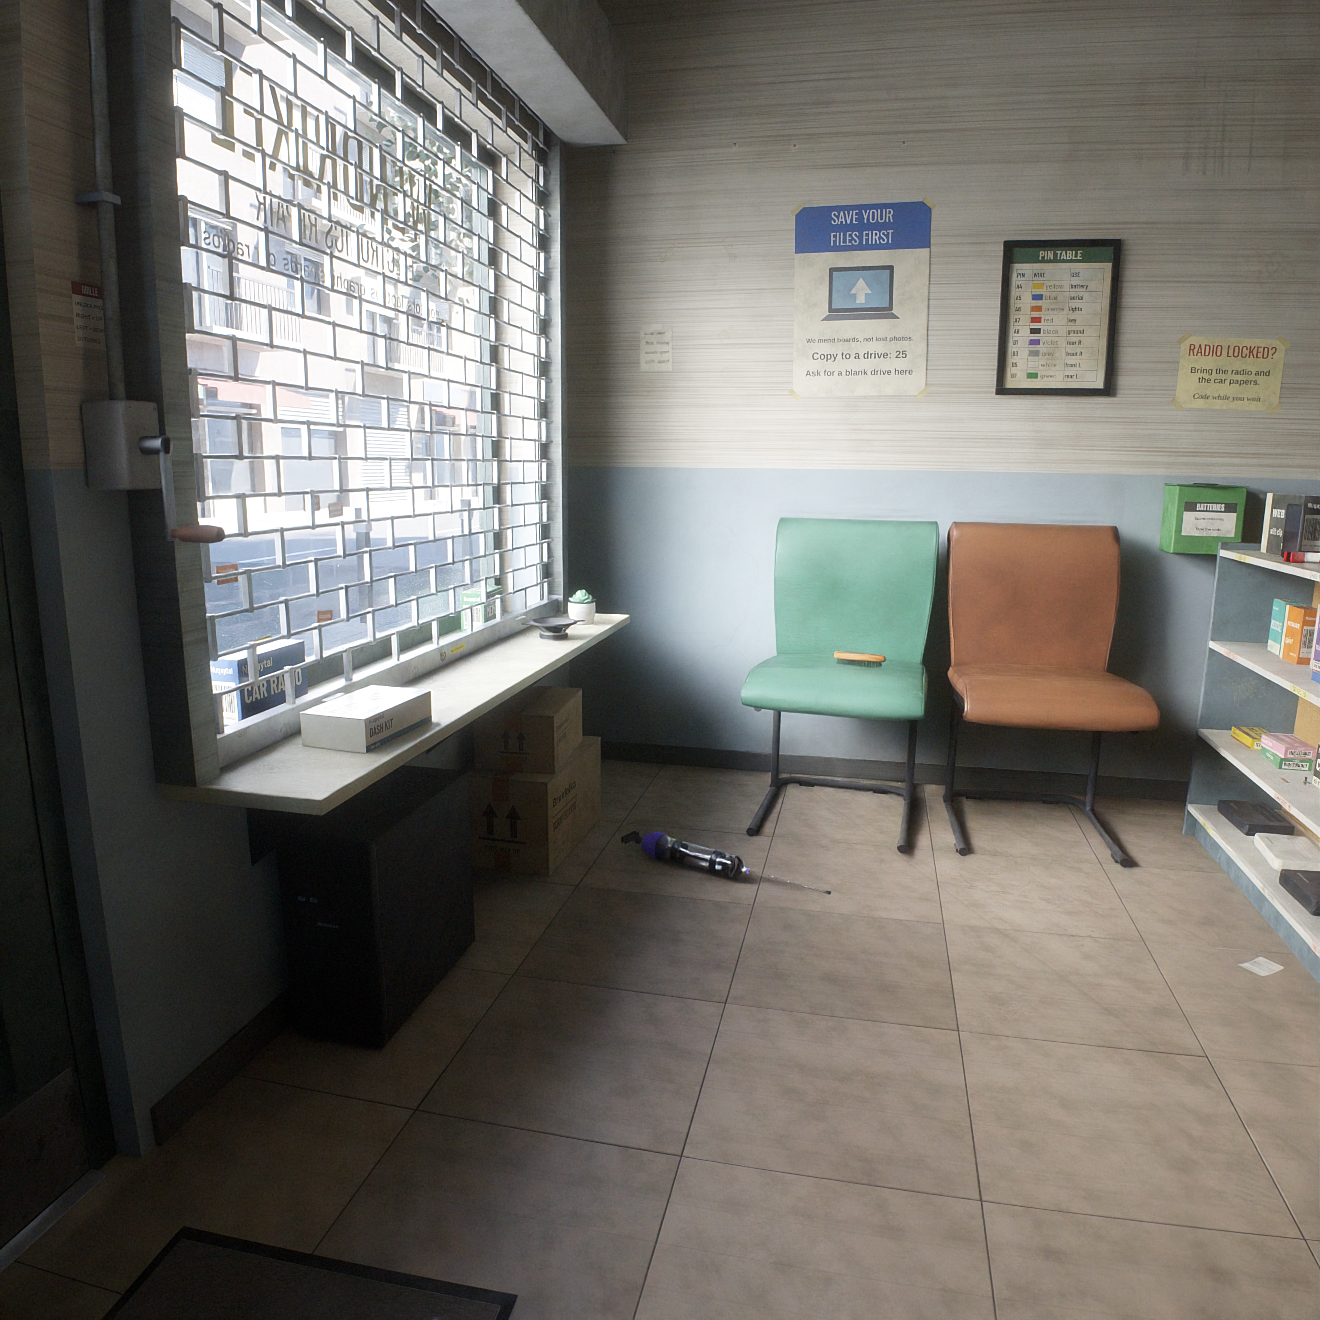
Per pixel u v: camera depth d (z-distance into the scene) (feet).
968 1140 4.857
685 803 9.891
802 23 9.322
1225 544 8.425
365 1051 5.597
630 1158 4.737
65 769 4.233
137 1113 4.593
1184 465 9.333
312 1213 4.321
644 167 9.955
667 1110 5.109
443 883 6.314
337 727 5.215
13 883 4.009
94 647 4.231
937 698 10.356
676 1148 4.811
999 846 8.773
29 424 3.918
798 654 9.887
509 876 8.085
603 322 10.380
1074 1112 5.056
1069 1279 3.950
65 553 4.038
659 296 10.189
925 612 9.521
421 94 7.728
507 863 8.157
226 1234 4.171
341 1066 5.445
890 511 10.084
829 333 9.862
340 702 5.503
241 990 5.408
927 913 7.436
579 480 10.792
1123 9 8.645
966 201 9.316
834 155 9.510
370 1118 5.002
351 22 6.386
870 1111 5.098
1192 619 9.597
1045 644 9.367
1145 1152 4.727
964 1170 4.638
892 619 9.616
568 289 10.394
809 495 10.245
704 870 8.248
